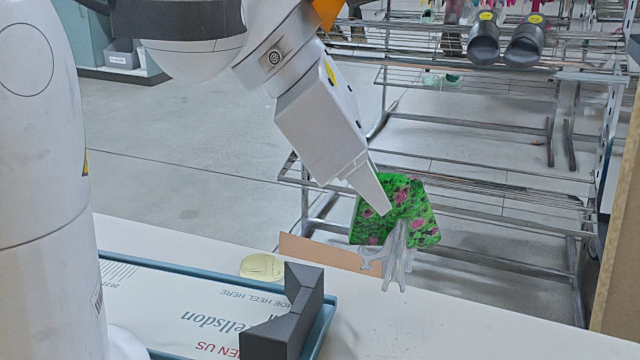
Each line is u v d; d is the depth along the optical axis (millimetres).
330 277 581
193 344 462
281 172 2160
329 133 367
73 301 275
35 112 238
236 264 602
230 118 4178
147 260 579
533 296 2157
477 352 481
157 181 3105
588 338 502
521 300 2132
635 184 850
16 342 259
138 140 3708
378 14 9658
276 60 366
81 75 5241
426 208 460
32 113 237
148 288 534
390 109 4292
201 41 331
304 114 362
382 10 9788
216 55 343
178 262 606
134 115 4205
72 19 4996
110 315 497
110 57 5064
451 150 3596
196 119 4142
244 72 387
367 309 532
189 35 317
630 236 873
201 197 2922
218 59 347
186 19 314
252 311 501
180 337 470
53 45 243
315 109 361
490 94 3450
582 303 2055
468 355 478
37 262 255
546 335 504
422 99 4711
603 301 913
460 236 2570
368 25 2091
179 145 3632
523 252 2451
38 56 235
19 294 254
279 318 434
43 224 253
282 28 369
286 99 377
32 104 236
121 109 4339
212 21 322
